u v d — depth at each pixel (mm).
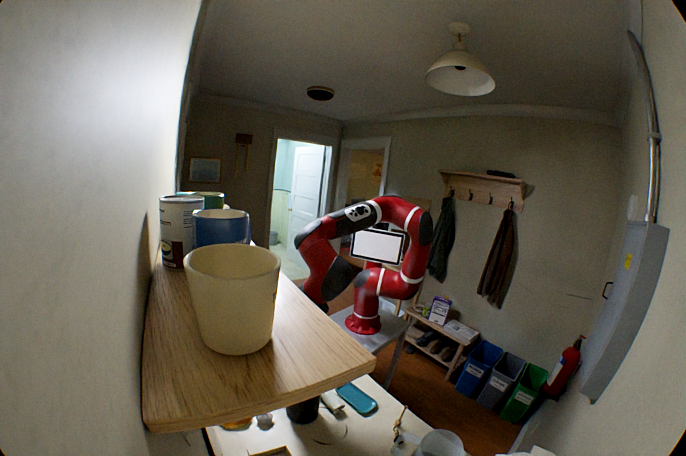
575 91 868
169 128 520
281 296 310
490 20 672
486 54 964
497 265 1654
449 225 2072
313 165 3757
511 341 1590
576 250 1201
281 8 856
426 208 2364
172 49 269
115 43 70
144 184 254
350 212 752
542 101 1219
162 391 123
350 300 3208
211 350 185
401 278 1037
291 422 565
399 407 654
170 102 436
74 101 50
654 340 158
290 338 227
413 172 2492
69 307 54
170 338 183
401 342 1369
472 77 933
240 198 2880
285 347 212
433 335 2133
